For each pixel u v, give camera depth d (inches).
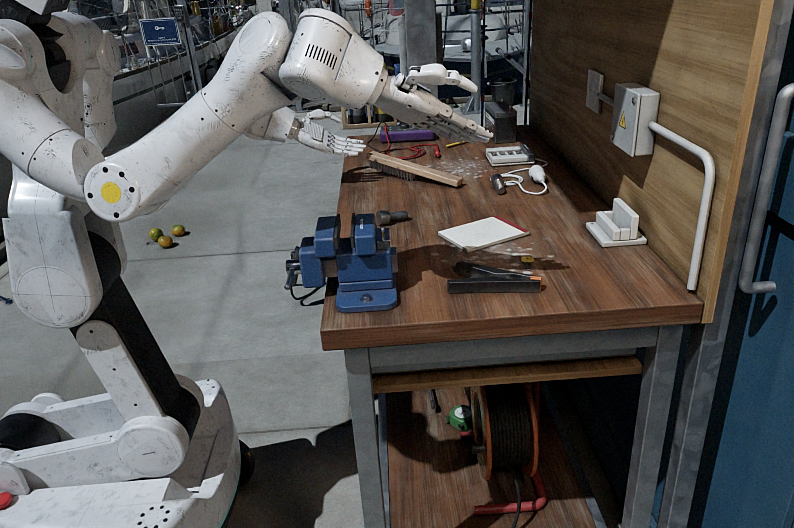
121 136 262.09
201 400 60.50
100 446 53.71
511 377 42.88
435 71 30.77
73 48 45.50
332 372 93.41
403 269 44.03
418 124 34.94
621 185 49.93
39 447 54.80
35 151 34.08
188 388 59.25
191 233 146.97
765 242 39.00
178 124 33.08
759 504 40.48
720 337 39.88
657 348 40.53
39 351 103.28
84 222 46.56
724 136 34.35
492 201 55.36
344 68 30.73
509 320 37.59
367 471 43.93
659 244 43.64
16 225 44.57
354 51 31.01
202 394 61.01
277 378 92.79
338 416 84.18
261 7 456.01
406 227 51.00
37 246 45.37
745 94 32.23
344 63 30.73
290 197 166.38
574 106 60.62
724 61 33.83
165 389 55.51
